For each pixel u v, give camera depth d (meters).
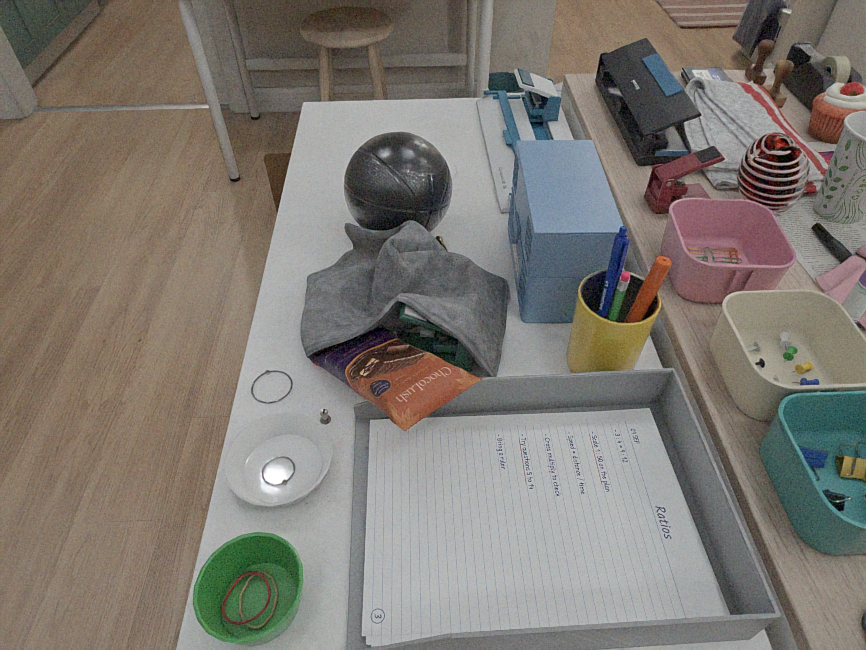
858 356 0.521
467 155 0.866
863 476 0.480
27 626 1.126
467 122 0.932
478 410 0.551
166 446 1.392
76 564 1.205
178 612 1.141
